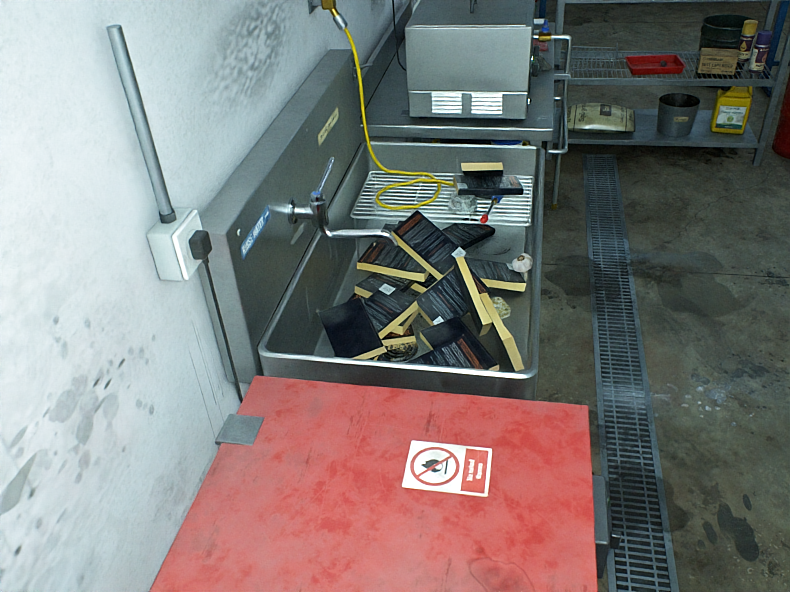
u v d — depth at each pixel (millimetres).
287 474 1067
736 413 2356
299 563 946
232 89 1382
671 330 2710
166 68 1131
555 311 2842
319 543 968
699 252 3117
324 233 1556
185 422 1278
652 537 2002
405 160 2141
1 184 795
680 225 3302
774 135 3864
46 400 896
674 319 2761
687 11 5961
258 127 1525
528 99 2127
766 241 3157
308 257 1647
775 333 2663
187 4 1185
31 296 855
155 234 1098
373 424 1138
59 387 919
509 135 2132
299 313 1604
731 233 3224
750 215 3337
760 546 1963
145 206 1096
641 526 2032
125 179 1037
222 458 1099
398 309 1724
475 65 2055
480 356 1654
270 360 1381
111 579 1072
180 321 1234
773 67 4830
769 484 2124
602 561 1128
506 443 1091
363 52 2397
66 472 946
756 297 2842
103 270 998
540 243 1634
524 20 2008
